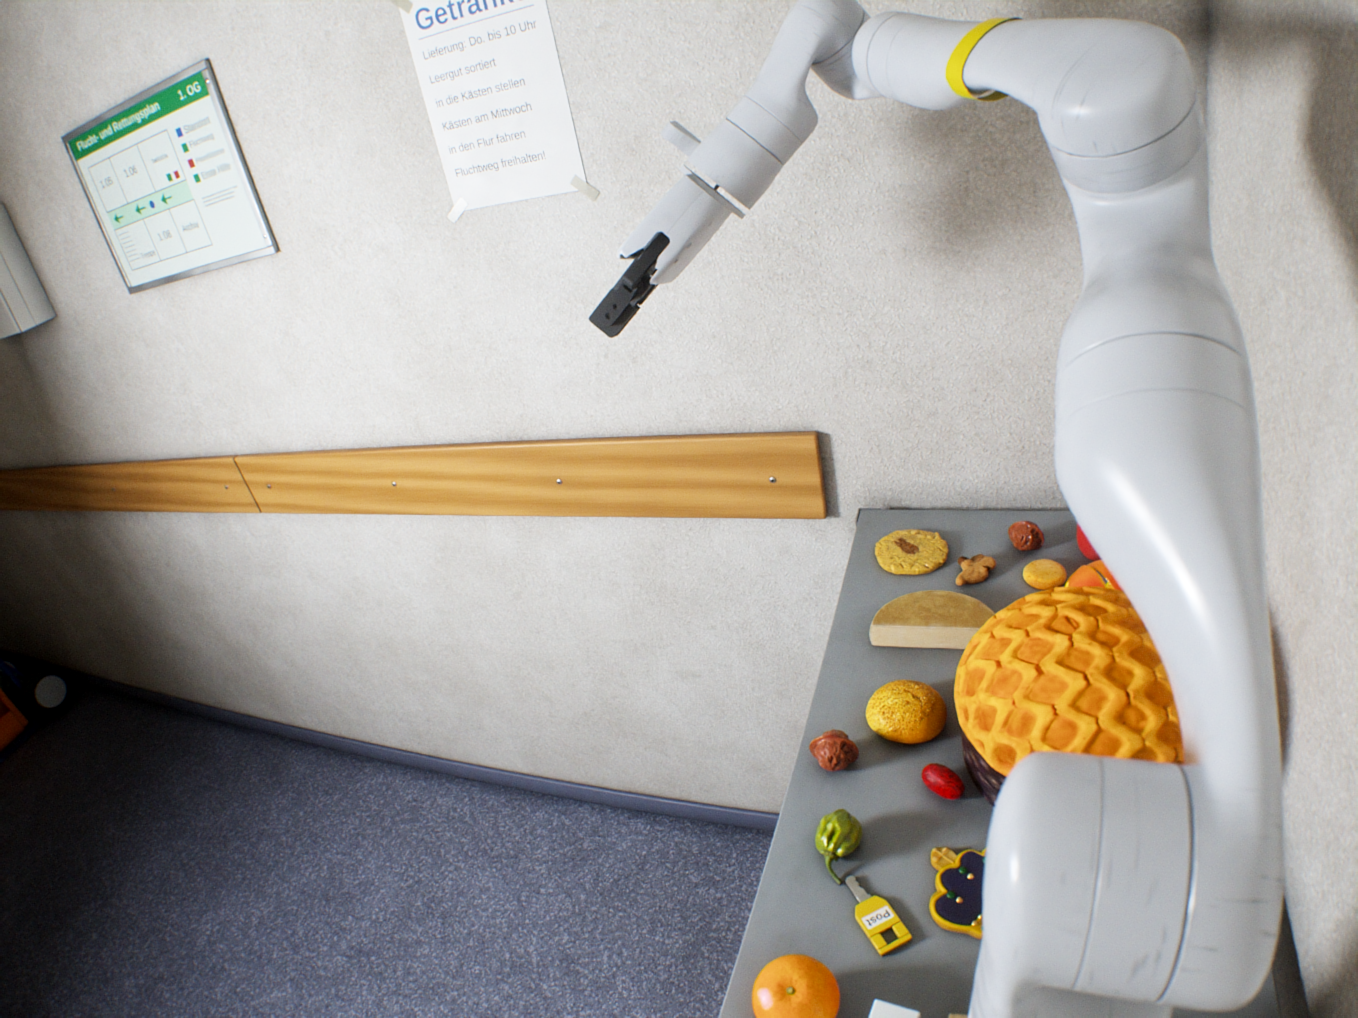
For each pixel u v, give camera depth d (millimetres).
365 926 1566
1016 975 245
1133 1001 283
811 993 471
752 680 1373
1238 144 602
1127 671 529
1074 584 745
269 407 1379
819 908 575
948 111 771
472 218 1027
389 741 1964
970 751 628
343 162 1035
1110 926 223
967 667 622
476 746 1821
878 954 531
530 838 1715
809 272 928
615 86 867
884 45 528
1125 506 294
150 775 2115
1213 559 263
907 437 1012
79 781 2138
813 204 879
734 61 811
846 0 576
